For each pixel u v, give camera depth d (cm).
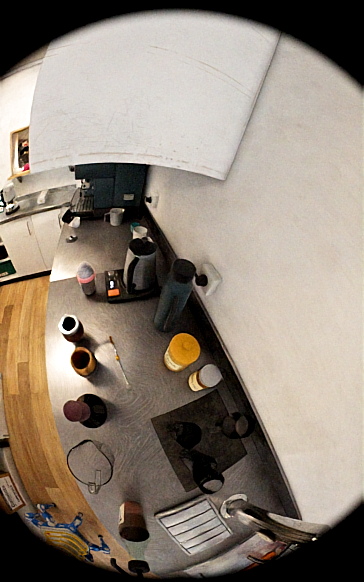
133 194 95.8
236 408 47.3
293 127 15.4
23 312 122.2
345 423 12.8
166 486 25.6
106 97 12.8
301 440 22.9
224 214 44.0
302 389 26.4
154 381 48.2
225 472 30.6
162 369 51.5
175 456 32.9
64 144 17.2
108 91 11.8
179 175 61.7
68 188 130.8
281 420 30.9
